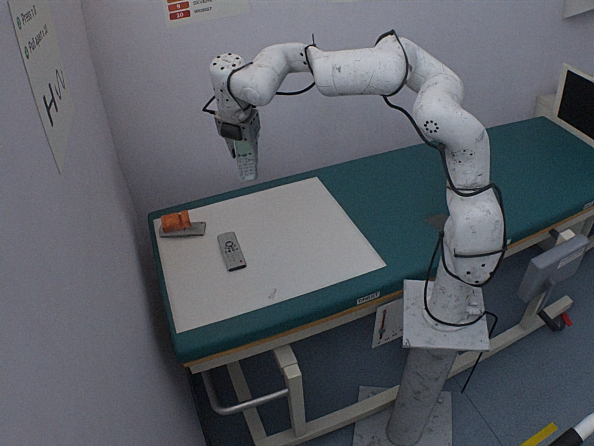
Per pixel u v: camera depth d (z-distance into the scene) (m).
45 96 0.557
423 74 0.777
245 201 1.472
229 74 0.817
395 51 0.699
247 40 1.388
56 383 0.339
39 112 0.511
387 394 1.483
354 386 1.700
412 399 1.227
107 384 0.508
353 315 1.210
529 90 2.037
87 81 1.034
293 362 1.144
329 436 1.526
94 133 0.997
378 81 0.706
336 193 1.487
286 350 1.177
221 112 0.920
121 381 0.589
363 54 0.711
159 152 1.498
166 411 0.880
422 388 1.168
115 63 1.258
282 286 1.158
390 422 1.441
